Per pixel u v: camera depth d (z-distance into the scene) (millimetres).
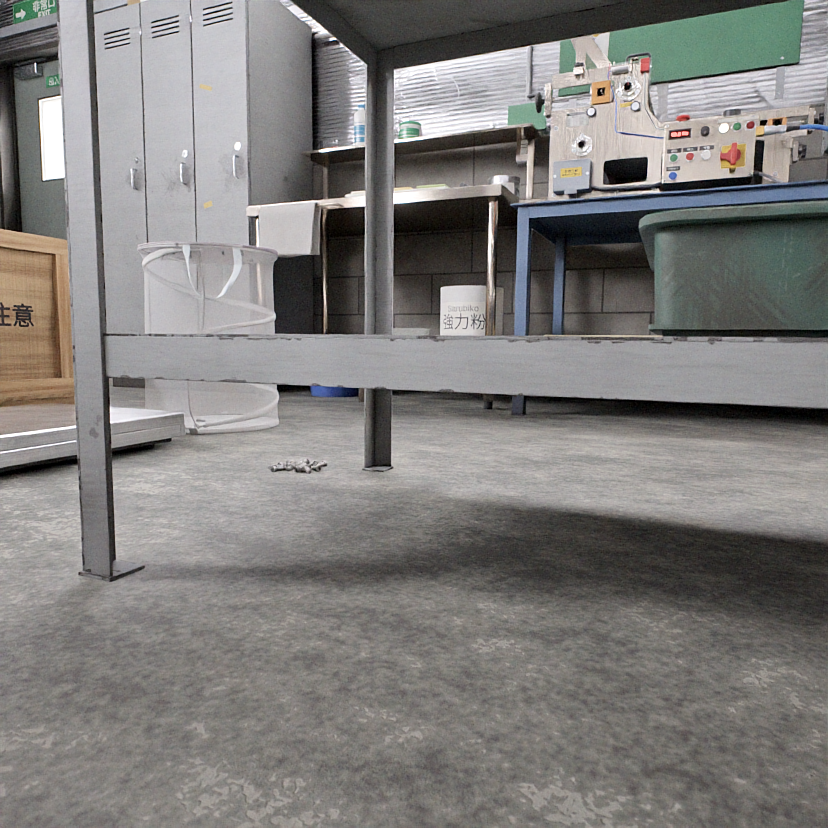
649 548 807
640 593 661
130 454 1423
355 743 409
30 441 1178
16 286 1847
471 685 480
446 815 348
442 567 731
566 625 584
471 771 384
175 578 688
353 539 830
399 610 612
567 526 900
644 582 691
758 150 2149
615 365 455
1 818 342
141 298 3253
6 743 405
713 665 514
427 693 468
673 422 2122
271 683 479
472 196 2384
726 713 447
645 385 449
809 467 1359
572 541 832
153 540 817
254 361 581
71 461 1334
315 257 3474
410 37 1169
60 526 873
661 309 578
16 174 4477
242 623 580
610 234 2735
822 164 2516
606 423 2075
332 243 3424
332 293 3453
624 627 581
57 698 456
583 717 440
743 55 2572
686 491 1124
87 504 681
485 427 1944
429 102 3134
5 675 487
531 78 2918
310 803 355
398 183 3239
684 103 2689
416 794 363
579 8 1061
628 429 1934
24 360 1881
